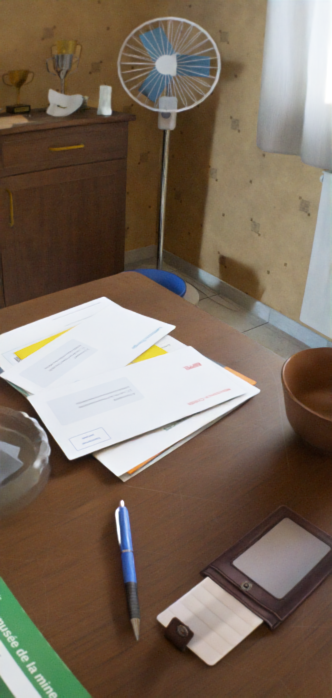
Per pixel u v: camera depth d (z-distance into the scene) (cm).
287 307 220.7
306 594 38.2
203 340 71.0
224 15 191.0
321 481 50.0
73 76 205.5
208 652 33.8
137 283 84.5
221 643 34.5
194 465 51.2
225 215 233.0
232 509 46.6
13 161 163.3
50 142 168.6
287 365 54.2
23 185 170.6
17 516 43.9
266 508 46.8
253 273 230.7
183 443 53.8
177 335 71.7
